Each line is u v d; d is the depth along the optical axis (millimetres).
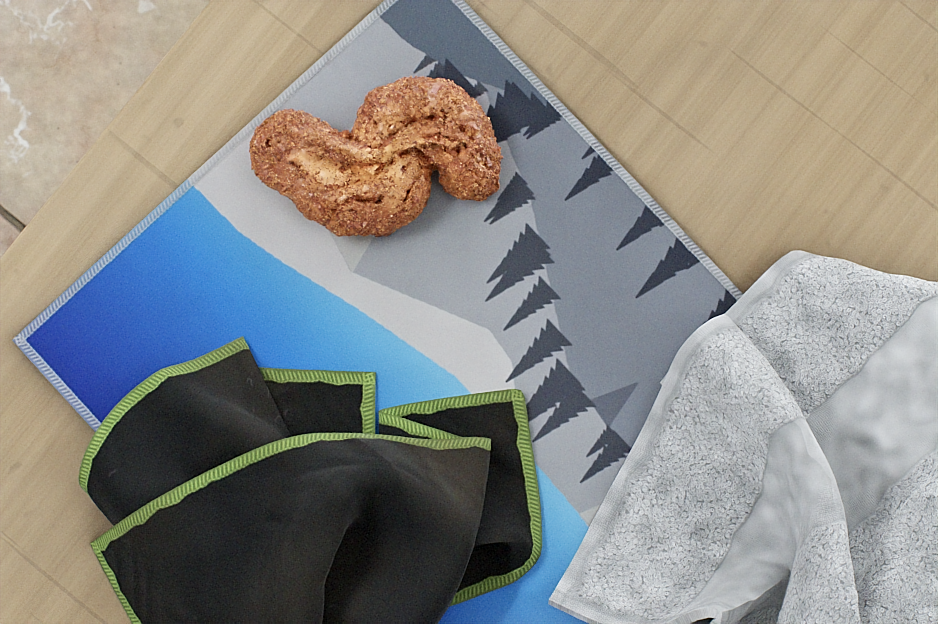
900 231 887
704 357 853
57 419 876
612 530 867
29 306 880
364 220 868
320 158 869
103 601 869
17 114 1739
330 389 874
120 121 888
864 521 863
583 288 880
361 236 881
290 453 852
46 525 872
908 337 868
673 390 865
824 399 871
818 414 871
